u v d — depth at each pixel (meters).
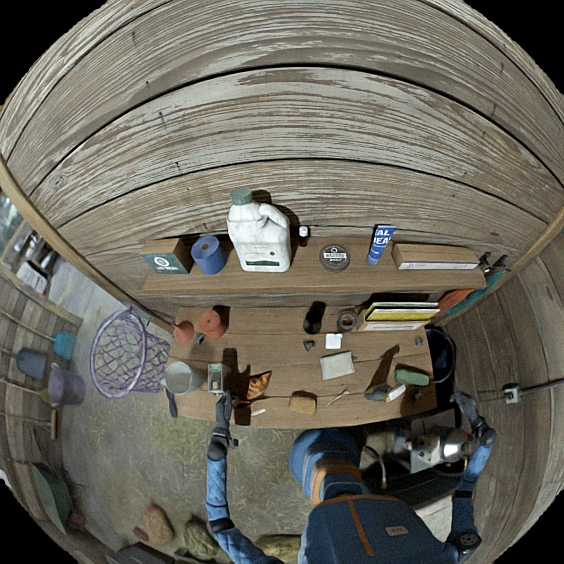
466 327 1.018
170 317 1.175
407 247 0.455
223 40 0.122
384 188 0.383
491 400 0.657
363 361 0.811
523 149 0.149
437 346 1.243
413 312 0.692
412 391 0.708
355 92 0.207
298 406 0.699
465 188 0.324
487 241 0.465
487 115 0.144
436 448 0.689
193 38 0.106
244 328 0.924
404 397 0.701
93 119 0.169
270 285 0.471
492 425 0.577
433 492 0.522
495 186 0.282
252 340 0.892
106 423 1.276
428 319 0.755
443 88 0.146
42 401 0.930
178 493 0.997
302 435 1.239
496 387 0.648
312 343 0.841
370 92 0.201
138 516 0.737
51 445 0.760
